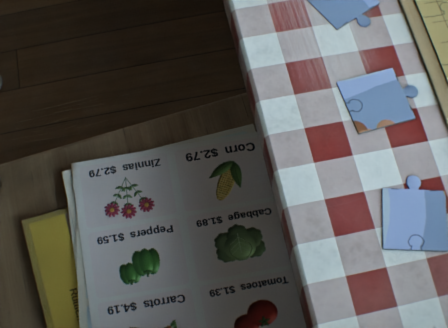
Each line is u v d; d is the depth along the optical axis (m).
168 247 0.768
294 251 0.501
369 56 0.559
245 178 0.797
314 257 0.496
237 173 0.800
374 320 0.478
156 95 1.424
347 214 0.508
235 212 0.782
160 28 1.486
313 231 0.503
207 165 0.804
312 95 0.546
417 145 0.528
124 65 1.452
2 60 1.463
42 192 0.849
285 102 0.543
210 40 1.473
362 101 0.541
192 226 0.776
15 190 0.851
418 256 0.495
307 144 0.530
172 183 0.796
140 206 0.786
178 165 0.805
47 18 1.502
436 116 0.538
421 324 0.476
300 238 0.502
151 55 1.460
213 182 0.796
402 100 0.541
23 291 0.802
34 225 0.800
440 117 0.537
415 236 0.499
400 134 0.532
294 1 0.580
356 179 0.518
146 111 1.410
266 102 0.544
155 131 0.879
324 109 0.541
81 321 0.741
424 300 0.482
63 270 0.780
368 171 0.521
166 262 0.761
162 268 0.759
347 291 0.486
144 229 0.776
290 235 0.505
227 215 0.781
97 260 0.763
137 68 1.449
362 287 0.487
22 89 1.435
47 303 0.765
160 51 1.464
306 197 0.513
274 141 0.531
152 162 0.806
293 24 0.571
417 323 0.476
